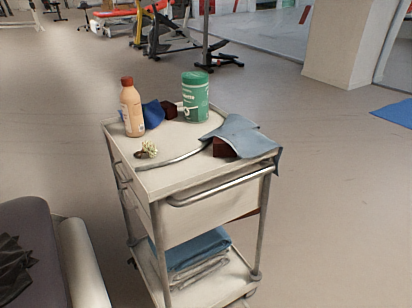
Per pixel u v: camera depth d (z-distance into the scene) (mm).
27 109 3343
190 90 1047
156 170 867
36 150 2577
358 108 3151
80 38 6694
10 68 4745
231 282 1311
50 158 2462
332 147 2501
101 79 4183
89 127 2926
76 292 967
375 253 1589
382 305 1358
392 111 3048
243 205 1025
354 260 1554
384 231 1716
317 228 1745
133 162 906
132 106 973
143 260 1420
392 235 1691
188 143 996
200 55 5180
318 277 1475
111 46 5934
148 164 895
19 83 4117
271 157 945
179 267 1209
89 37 6767
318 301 1372
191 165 885
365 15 3171
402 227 1741
